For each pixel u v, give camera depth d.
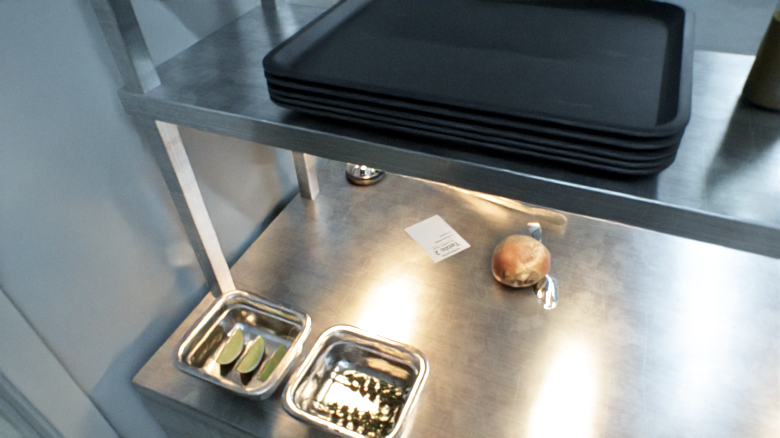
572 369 0.793
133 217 0.798
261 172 1.075
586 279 0.924
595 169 0.489
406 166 0.552
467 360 0.813
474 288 0.921
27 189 0.638
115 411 0.859
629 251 0.970
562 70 0.557
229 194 0.997
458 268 0.958
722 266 0.932
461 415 0.746
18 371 0.668
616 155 0.453
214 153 0.931
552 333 0.843
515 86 0.536
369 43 0.633
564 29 0.637
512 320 0.866
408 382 0.780
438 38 0.634
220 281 0.894
